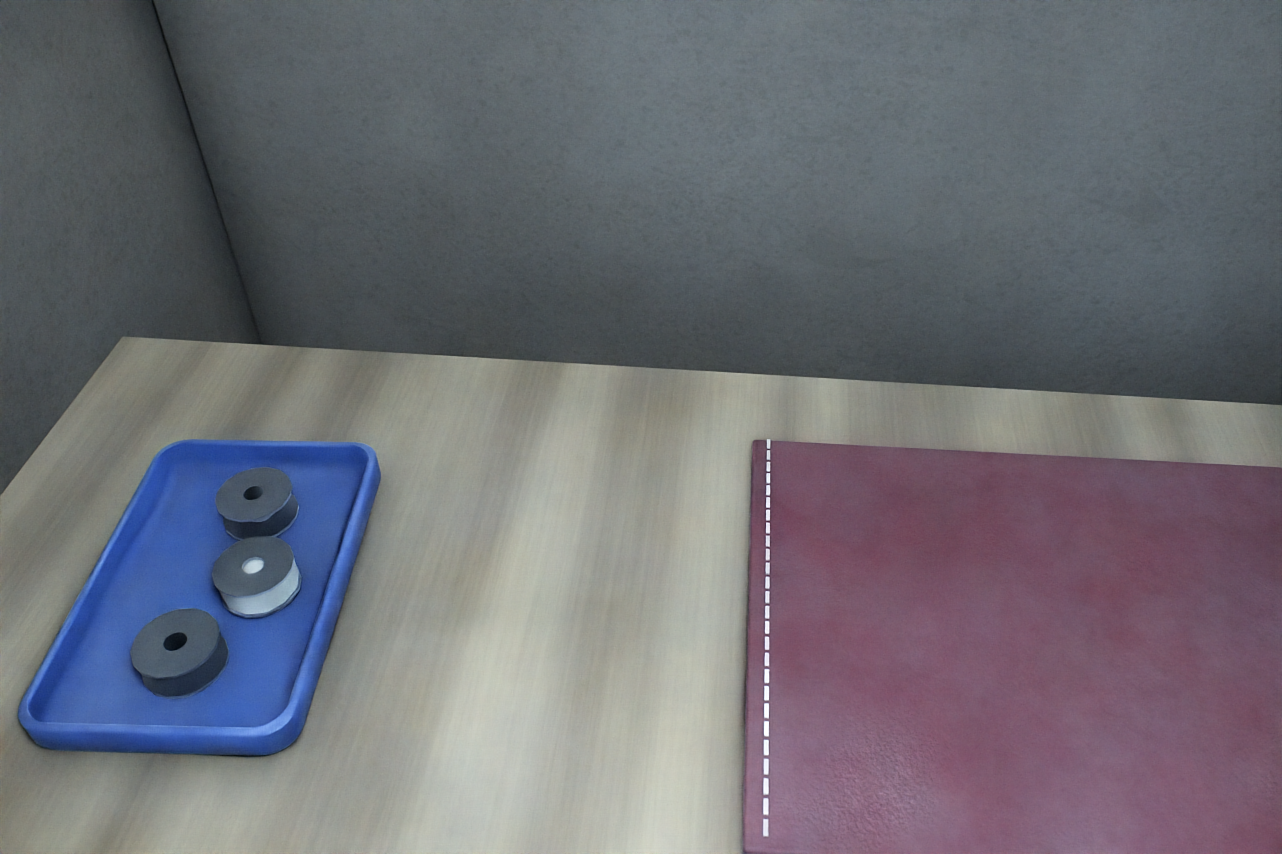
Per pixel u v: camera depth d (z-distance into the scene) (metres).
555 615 0.345
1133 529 0.365
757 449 0.396
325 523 0.372
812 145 0.689
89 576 0.341
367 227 0.768
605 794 0.299
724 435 0.407
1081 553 0.357
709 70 0.663
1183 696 0.316
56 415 0.606
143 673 0.312
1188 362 0.771
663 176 0.715
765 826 0.287
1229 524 0.366
